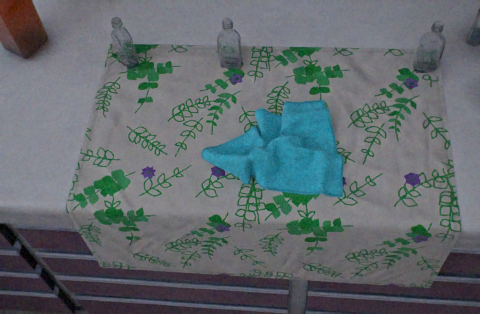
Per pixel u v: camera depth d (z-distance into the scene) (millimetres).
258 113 1025
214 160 973
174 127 1049
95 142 1043
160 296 1376
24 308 1558
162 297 1380
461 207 924
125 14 1219
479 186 942
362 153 991
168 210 958
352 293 1259
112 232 1028
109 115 1075
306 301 1320
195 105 1073
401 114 1029
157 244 1052
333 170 966
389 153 987
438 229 913
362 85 1071
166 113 1067
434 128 1008
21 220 1049
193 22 1192
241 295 1319
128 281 1297
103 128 1059
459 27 1133
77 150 1038
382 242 962
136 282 1296
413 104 1039
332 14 1176
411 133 1006
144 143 1034
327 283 1211
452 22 1141
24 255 1254
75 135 1056
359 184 959
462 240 945
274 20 1179
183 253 1075
